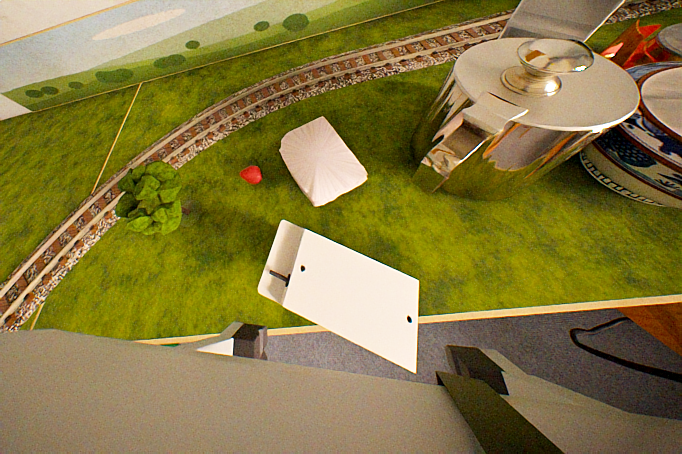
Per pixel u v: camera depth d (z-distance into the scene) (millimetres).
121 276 259
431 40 362
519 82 150
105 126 448
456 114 169
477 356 69
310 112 338
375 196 243
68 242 301
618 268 170
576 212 195
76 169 391
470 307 177
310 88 362
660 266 165
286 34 451
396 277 177
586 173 210
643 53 227
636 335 623
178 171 332
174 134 368
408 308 167
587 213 193
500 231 200
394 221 225
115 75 494
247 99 386
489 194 196
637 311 255
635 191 174
